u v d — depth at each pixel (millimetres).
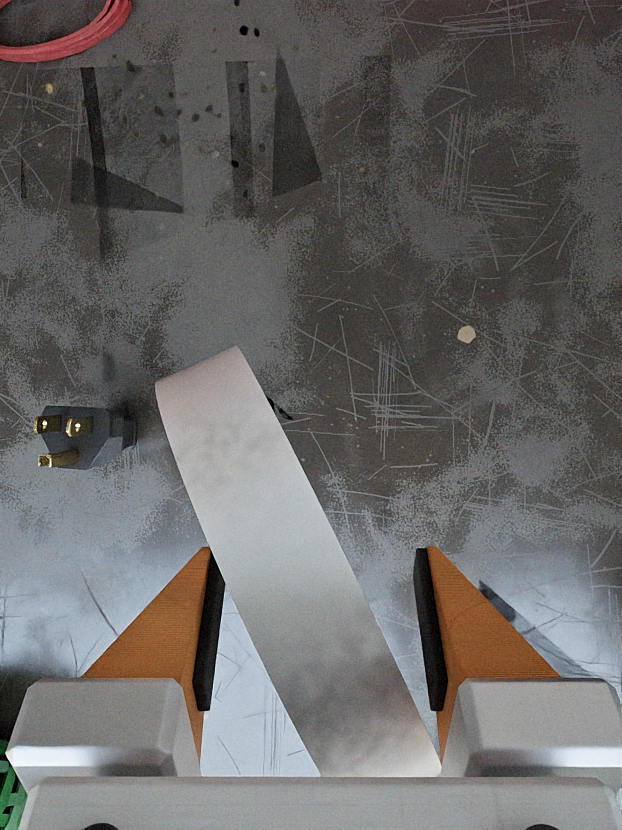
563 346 283
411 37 290
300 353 298
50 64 313
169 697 96
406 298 292
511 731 92
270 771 302
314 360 297
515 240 285
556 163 282
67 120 313
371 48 293
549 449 284
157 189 307
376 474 294
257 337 301
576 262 282
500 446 287
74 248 313
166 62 306
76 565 314
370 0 293
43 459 252
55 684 97
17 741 91
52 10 313
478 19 286
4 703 319
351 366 295
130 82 308
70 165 312
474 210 287
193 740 107
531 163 284
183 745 99
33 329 316
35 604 317
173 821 76
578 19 281
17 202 316
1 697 319
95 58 310
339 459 296
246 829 75
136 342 309
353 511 295
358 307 294
